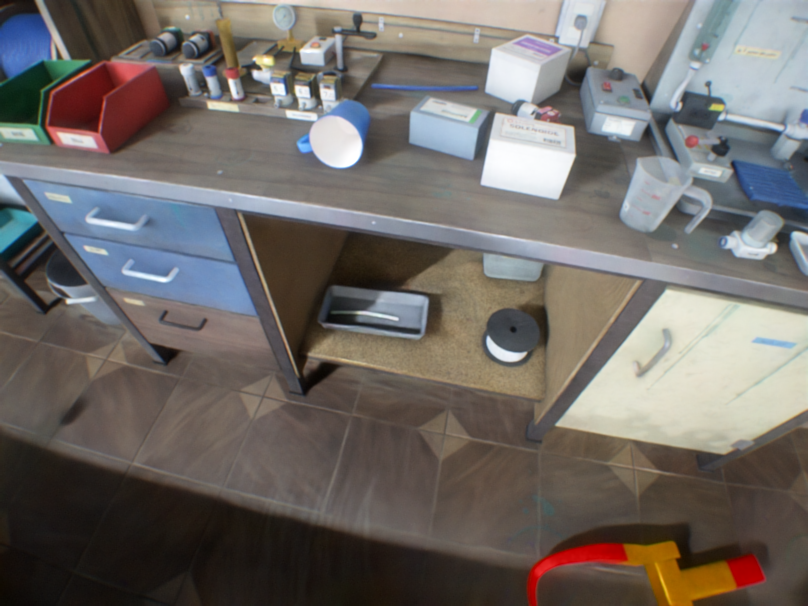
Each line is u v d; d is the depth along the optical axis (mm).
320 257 1182
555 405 1031
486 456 1189
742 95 801
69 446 1123
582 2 860
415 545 1032
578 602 965
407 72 955
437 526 1064
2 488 1029
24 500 1017
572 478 1160
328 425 1221
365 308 1230
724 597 974
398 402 1282
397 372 1119
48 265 1236
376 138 757
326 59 921
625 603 965
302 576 971
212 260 831
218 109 800
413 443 1202
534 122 656
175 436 1167
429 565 1004
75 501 1030
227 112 796
